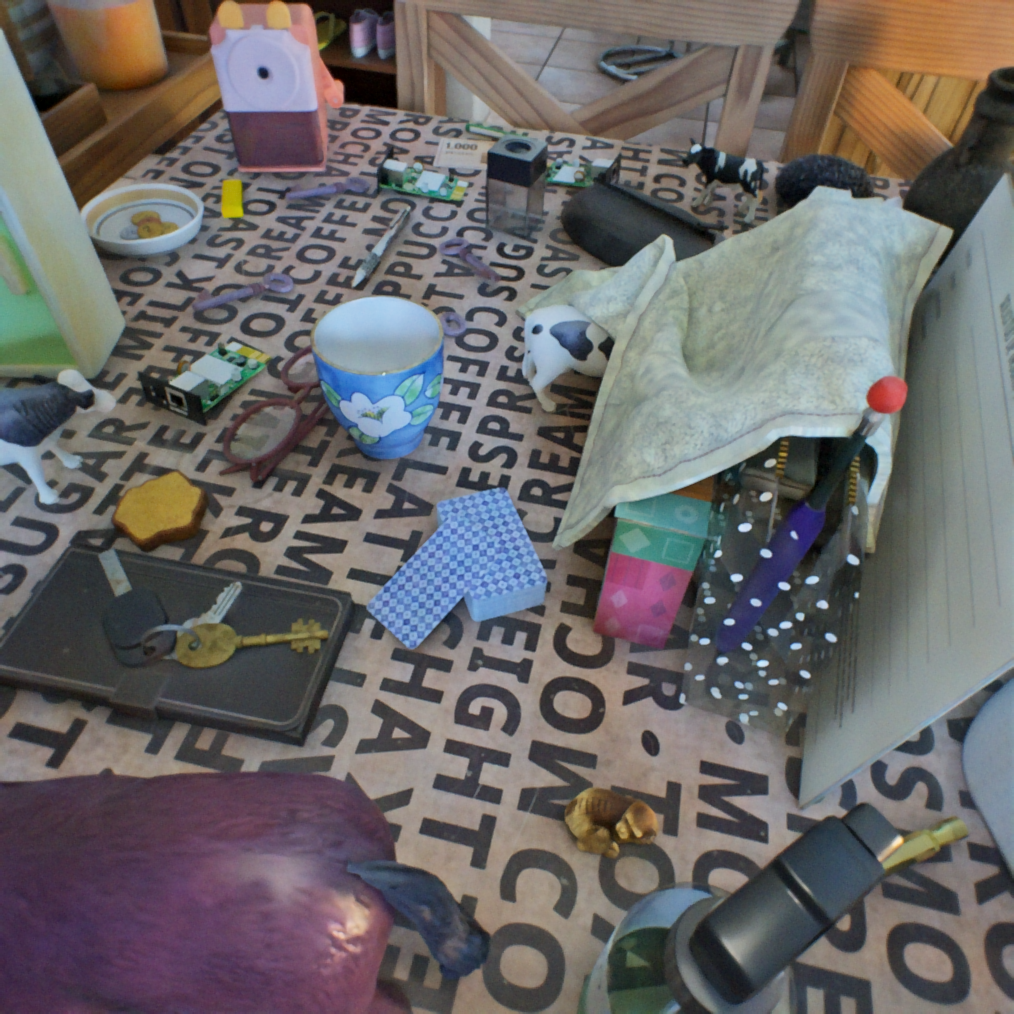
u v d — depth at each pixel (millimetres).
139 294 604
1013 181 620
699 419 316
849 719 335
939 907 329
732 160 688
